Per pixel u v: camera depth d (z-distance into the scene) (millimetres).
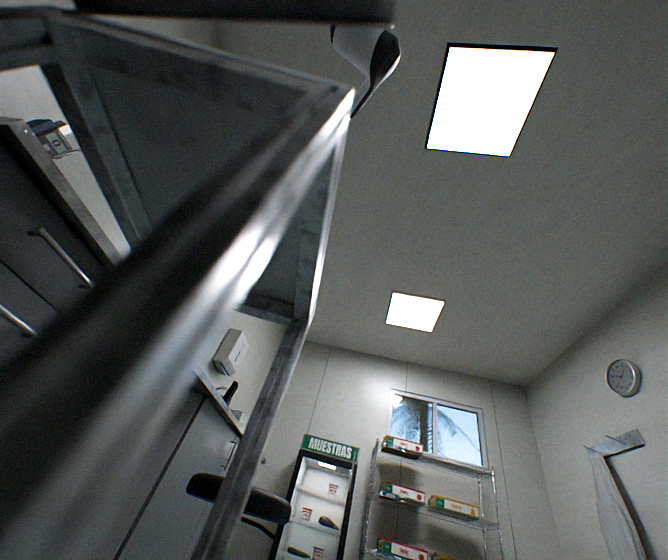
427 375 4012
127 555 1029
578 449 2791
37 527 67
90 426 77
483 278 2772
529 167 1996
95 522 88
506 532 2870
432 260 2757
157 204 522
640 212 2039
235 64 321
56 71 350
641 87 1586
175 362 116
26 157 544
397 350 4004
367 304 3443
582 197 2055
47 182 580
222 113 378
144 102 391
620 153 1821
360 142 2133
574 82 1634
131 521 1056
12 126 505
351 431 3498
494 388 3895
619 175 1907
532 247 2422
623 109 1668
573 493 2759
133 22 1301
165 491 1184
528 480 3175
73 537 81
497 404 3747
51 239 590
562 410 3102
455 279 2860
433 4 1541
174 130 411
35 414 83
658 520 1985
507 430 3529
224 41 1876
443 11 1551
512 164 2006
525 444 3424
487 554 2687
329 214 453
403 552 2449
